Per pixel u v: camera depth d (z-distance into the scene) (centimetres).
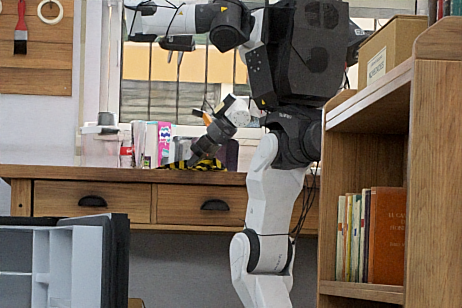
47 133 451.6
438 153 187.9
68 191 390.0
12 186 389.2
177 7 340.6
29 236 282.4
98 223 209.1
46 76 448.8
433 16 214.0
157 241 455.8
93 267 207.5
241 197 393.4
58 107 451.4
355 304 266.9
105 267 205.4
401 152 266.0
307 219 395.0
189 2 361.3
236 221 393.7
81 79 447.9
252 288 356.8
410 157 188.1
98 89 452.0
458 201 188.4
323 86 338.7
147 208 391.7
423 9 471.5
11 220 246.0
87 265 207.1
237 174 388.4
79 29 450.6
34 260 237.1
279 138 342.5
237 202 393.4
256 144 453.9
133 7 341.3
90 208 390.6
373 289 212.9
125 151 419.2
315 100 345.0
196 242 456.7
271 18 340.0
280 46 336.4
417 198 188.0
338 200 265.7
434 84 187.4
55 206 389.9
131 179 386.4
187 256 456.7
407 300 188.6
